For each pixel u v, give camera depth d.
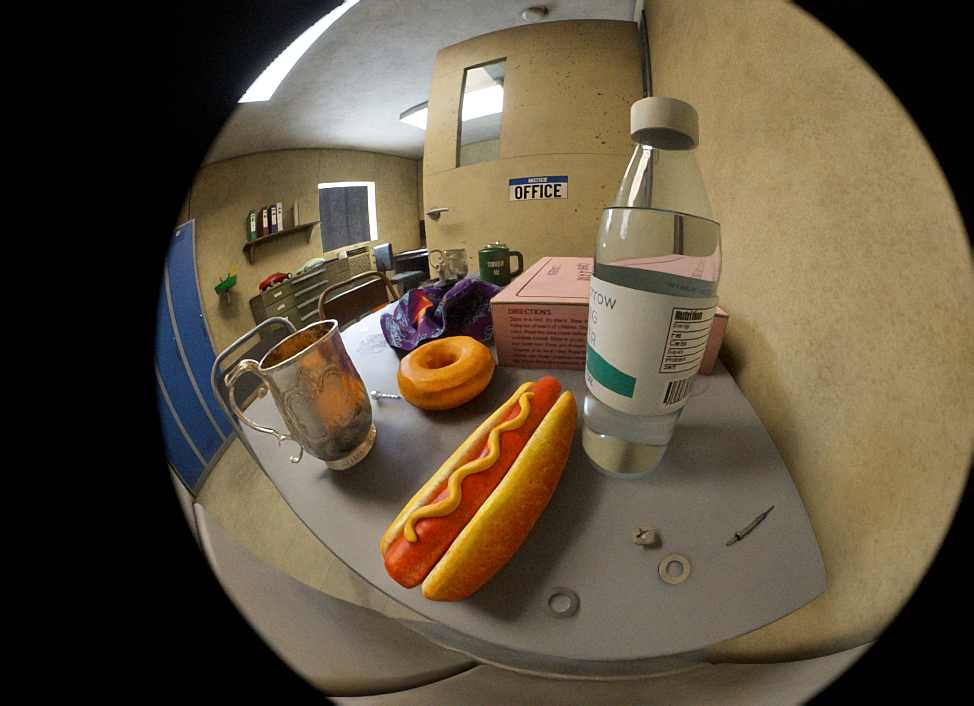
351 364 0.131
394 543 0.058
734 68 0.103
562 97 0.595
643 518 0.119
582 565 0.096
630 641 0.056
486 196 0.850
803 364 0.143
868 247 0.059
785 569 0.065
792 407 0.152
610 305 0.097
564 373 0.253
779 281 0.174
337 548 0.068
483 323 0.302
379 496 0.112
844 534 0.053
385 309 0.461
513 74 0.526
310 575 0.242
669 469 0.150
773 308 0.188
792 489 0.113
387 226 2.626
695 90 0.232
